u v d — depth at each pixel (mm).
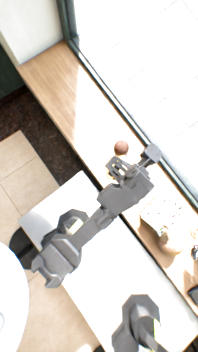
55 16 767
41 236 794
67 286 767
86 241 341
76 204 822
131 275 785
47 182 1332
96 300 764
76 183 836
